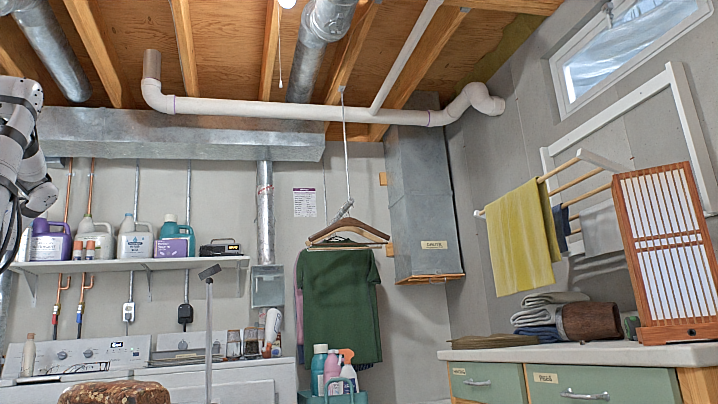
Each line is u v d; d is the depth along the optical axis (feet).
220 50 8.984
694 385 3.012
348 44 8.091
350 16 6.226
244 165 10.707
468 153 9.902
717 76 4.826
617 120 6.078
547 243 5.159
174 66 9.368
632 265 3.502
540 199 5.432
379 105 9.078
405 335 10.477
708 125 4.918
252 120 9.689
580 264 6.729
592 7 6.493
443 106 11.807
